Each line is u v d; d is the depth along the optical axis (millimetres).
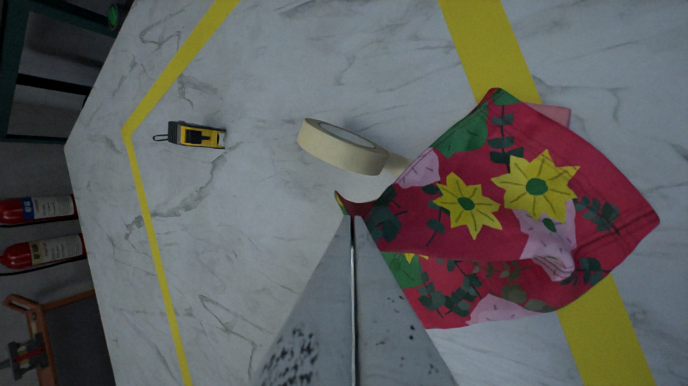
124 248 680
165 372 608
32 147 1649
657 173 162
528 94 194
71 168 885
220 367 471
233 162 395
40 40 1323
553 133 181
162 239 552
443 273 228
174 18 448
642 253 169
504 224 171
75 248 1543
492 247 170
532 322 206
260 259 381
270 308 379
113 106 633
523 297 194
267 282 377
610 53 169
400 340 83
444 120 227
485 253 171
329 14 281
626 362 178
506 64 199
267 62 337
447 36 220
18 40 768
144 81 531
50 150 1711
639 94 164
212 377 490
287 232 346
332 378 72
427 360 78
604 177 174
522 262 198
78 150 823
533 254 165
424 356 79
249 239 391
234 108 382
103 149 698
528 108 188
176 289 538
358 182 280
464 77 216
